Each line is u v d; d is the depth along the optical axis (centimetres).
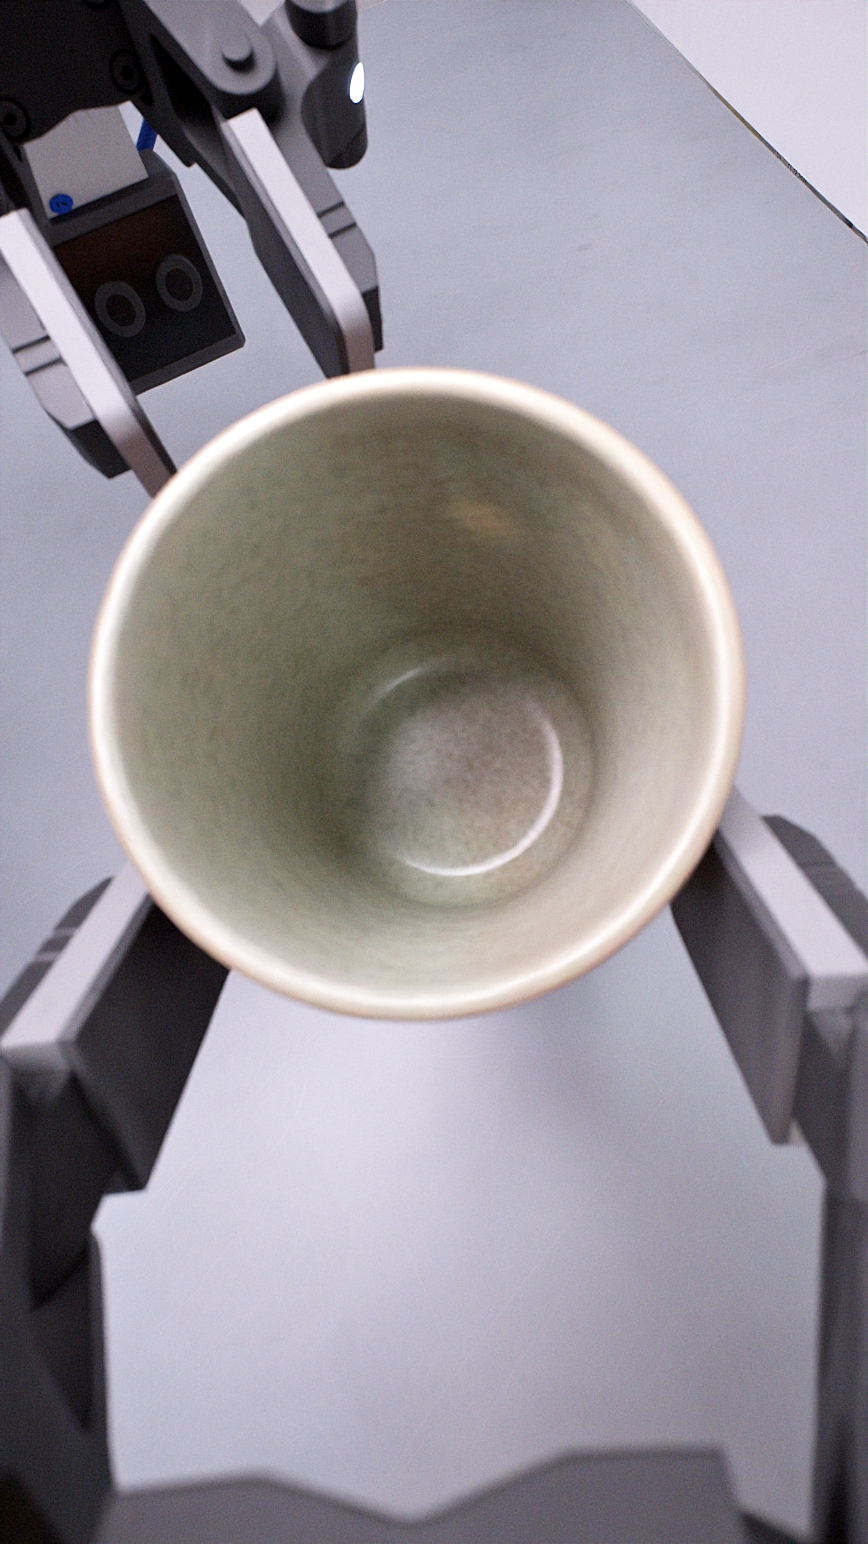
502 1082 25.1
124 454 12.4
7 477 41.8
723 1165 23.3
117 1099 7.3
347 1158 24.8
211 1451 22.3
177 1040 8.7
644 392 37.8
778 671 30.2
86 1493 5.4
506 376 39.8
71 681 35.2
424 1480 21.3
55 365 12.6
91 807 32.1
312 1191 24.6
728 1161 23.3
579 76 49.5
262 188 12.7
